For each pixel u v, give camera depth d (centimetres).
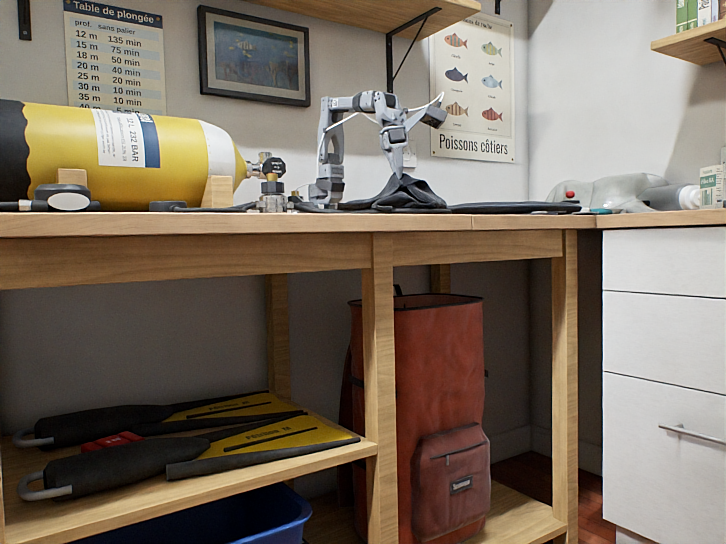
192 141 111.7
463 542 133.5
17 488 83.7
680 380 121.3
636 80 170.9
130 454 90.5
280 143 150.5
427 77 178.3
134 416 113.7
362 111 113.6
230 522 127.2
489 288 197.0
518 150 203.1
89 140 101.0
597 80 181.7
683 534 122.4
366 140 166.0
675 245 120.7
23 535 76.1
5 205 76.4
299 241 97.2
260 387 149.6
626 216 128.1
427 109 107.9
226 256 89.9
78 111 103.5
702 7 136.6
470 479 127.3
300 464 98.0
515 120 201.7
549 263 201.0
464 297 142.8
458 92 185.3
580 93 187.1
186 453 95.4
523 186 205.2
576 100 188.5
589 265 187.5
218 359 142.9
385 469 108.0
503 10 196.5
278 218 88.3
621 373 132.7
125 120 106.7
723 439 111.6
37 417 120.8
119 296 129.2
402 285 175.3
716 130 152.8
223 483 91.0
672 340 122.3
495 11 194.1
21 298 118.4
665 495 125.3
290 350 154.2
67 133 99.2
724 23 126.7
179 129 111.5
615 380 134.1
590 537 148.9
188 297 138.1
